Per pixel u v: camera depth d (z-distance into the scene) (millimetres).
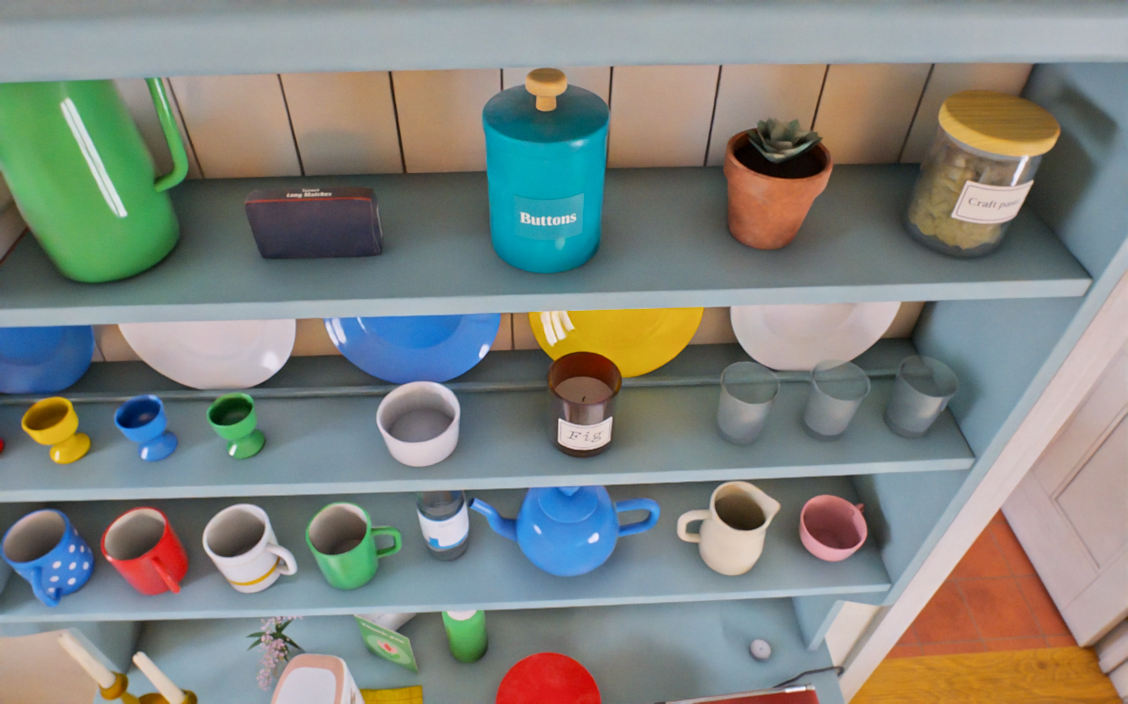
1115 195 617
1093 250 644
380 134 734
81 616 996
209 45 437
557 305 638
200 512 1109
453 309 636
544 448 837
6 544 969
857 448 835
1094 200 641
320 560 967
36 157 551
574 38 444
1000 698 2121
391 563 1051
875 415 869
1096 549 2152
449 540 1011
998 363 782
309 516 1105
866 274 648
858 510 1041
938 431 852
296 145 743
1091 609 2170
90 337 854
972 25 447
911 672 2179
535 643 1371
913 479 964
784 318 893
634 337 898
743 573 1039
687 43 449
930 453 830
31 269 654
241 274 648
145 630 1383
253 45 438
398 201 727
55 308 618
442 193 737
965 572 2412
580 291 632
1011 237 687
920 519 948
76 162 563
